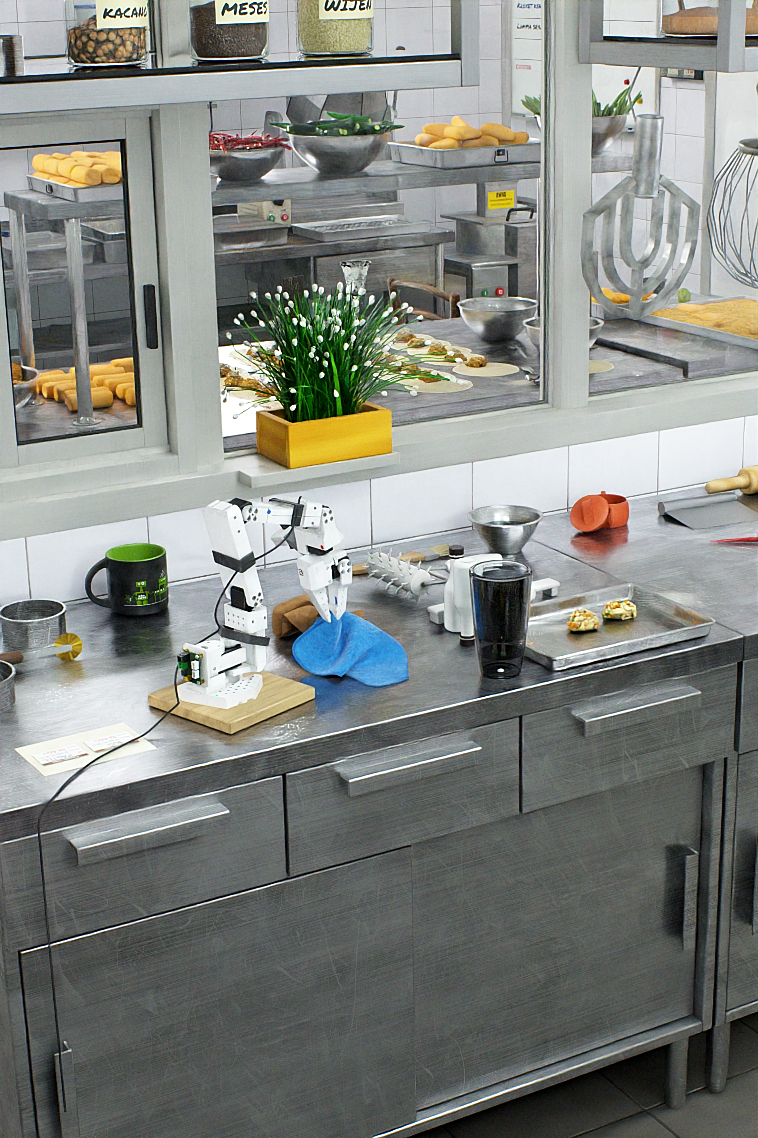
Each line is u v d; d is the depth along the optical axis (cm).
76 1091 233.3
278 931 242.1
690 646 261.0
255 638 241.4
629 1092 297.9
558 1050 275.9
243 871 233.9
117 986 232.1
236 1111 246.7
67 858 220.9
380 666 255.0
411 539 314.1
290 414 298.4
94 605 283.2
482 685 248.6
